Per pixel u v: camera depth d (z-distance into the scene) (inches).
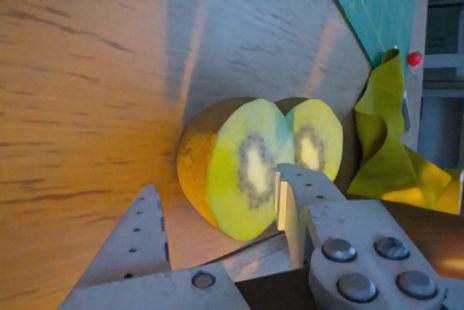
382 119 13.49
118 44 5.22
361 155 15.99
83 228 5.02
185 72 6.42
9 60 4.03
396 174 13.93
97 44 4.94
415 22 24.67
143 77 5.66
